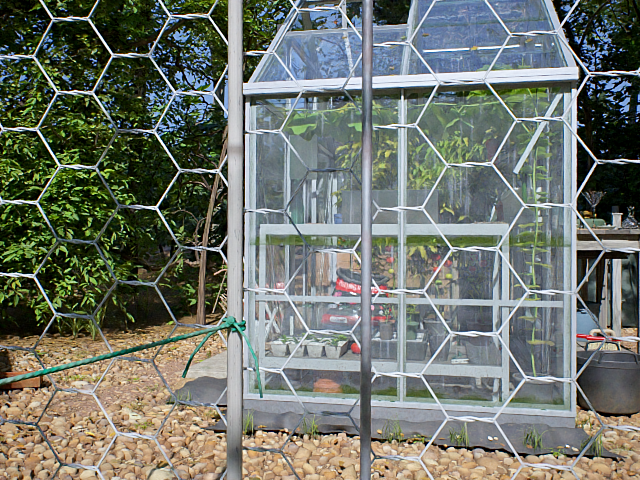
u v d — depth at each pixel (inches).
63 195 178.11
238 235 15.10
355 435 93.54
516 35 14.62
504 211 122.95
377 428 93.40
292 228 99.85
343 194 99.08
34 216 184.34
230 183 15.12
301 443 90.99
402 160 95.11
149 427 96.78
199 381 117.30
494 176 138.39
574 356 89.89
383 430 93.08
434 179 139.27
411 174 146.21
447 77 92.72
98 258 185.69
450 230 94.94
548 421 90.59
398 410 94.89
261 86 98.43
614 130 298.49
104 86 183.65
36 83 175.62
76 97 193.11
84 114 186.68
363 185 13.56
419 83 93.53
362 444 13.49
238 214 15.11
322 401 97.08
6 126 178.64
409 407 94.42
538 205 14.43
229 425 15.02
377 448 88.32
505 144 117.59
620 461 84.01
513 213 106.84
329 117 102.72
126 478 76.14
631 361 113.30
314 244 148.35
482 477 77.48
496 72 91.34
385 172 144.75
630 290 224.60
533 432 89.24
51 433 93.80
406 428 93.02
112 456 82.98
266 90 98.26
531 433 85.60
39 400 114.39
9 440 89.94
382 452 87.02
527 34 14.53
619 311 153.83
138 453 86.51
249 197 100.37
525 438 89.01
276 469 79.35
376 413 95.55
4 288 175.11
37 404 110.96
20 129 16.93
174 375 135.34
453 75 92.56
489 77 91.45
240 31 15.22
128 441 91.30
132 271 354.30
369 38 13.57
